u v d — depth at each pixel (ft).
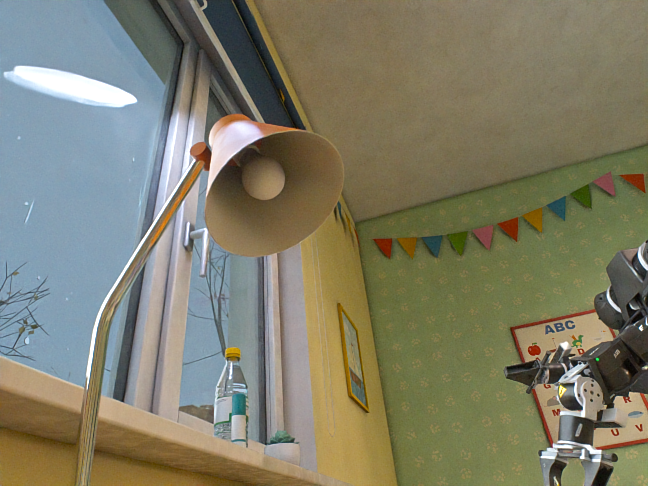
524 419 7.807
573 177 10.073
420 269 10.063
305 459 4.213
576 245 9.202
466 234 10.061
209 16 4.269
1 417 1.298
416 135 9.130
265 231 1.341
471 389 8.362
